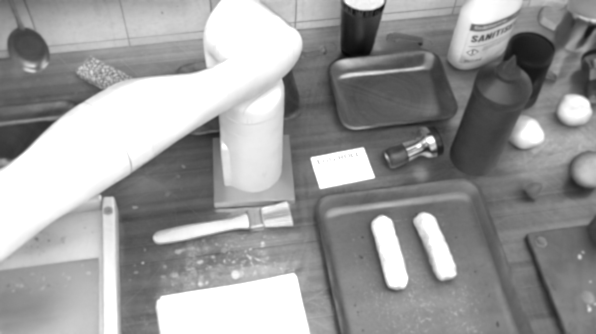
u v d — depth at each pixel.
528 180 1.141
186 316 0.976
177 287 1.021
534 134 1.153
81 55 1.269
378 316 1.002
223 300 0.990
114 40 1.276
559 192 1.129
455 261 1.054
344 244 1.065
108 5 1.208
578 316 0.996
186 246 1.058
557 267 1.038
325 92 1.233
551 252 1.052
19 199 0.687
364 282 1.031
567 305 1.005
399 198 1.106
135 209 1.092
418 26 1.330
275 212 1.083
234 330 0.967
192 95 0.788
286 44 0.849
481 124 1.040
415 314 1.005
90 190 0.738
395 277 0.999
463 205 1.109
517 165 1.157
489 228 1.066
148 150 0.770
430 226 1.049
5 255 0.689
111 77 1.222
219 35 0.856
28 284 0.993
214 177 1.110
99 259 1.019
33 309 0.972
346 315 1.000
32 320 0.963
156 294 1.014
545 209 1.111
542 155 1.169
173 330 0.965
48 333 0.954
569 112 1.183
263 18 0.847
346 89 1.237
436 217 1.096
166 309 0.981
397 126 1.195
